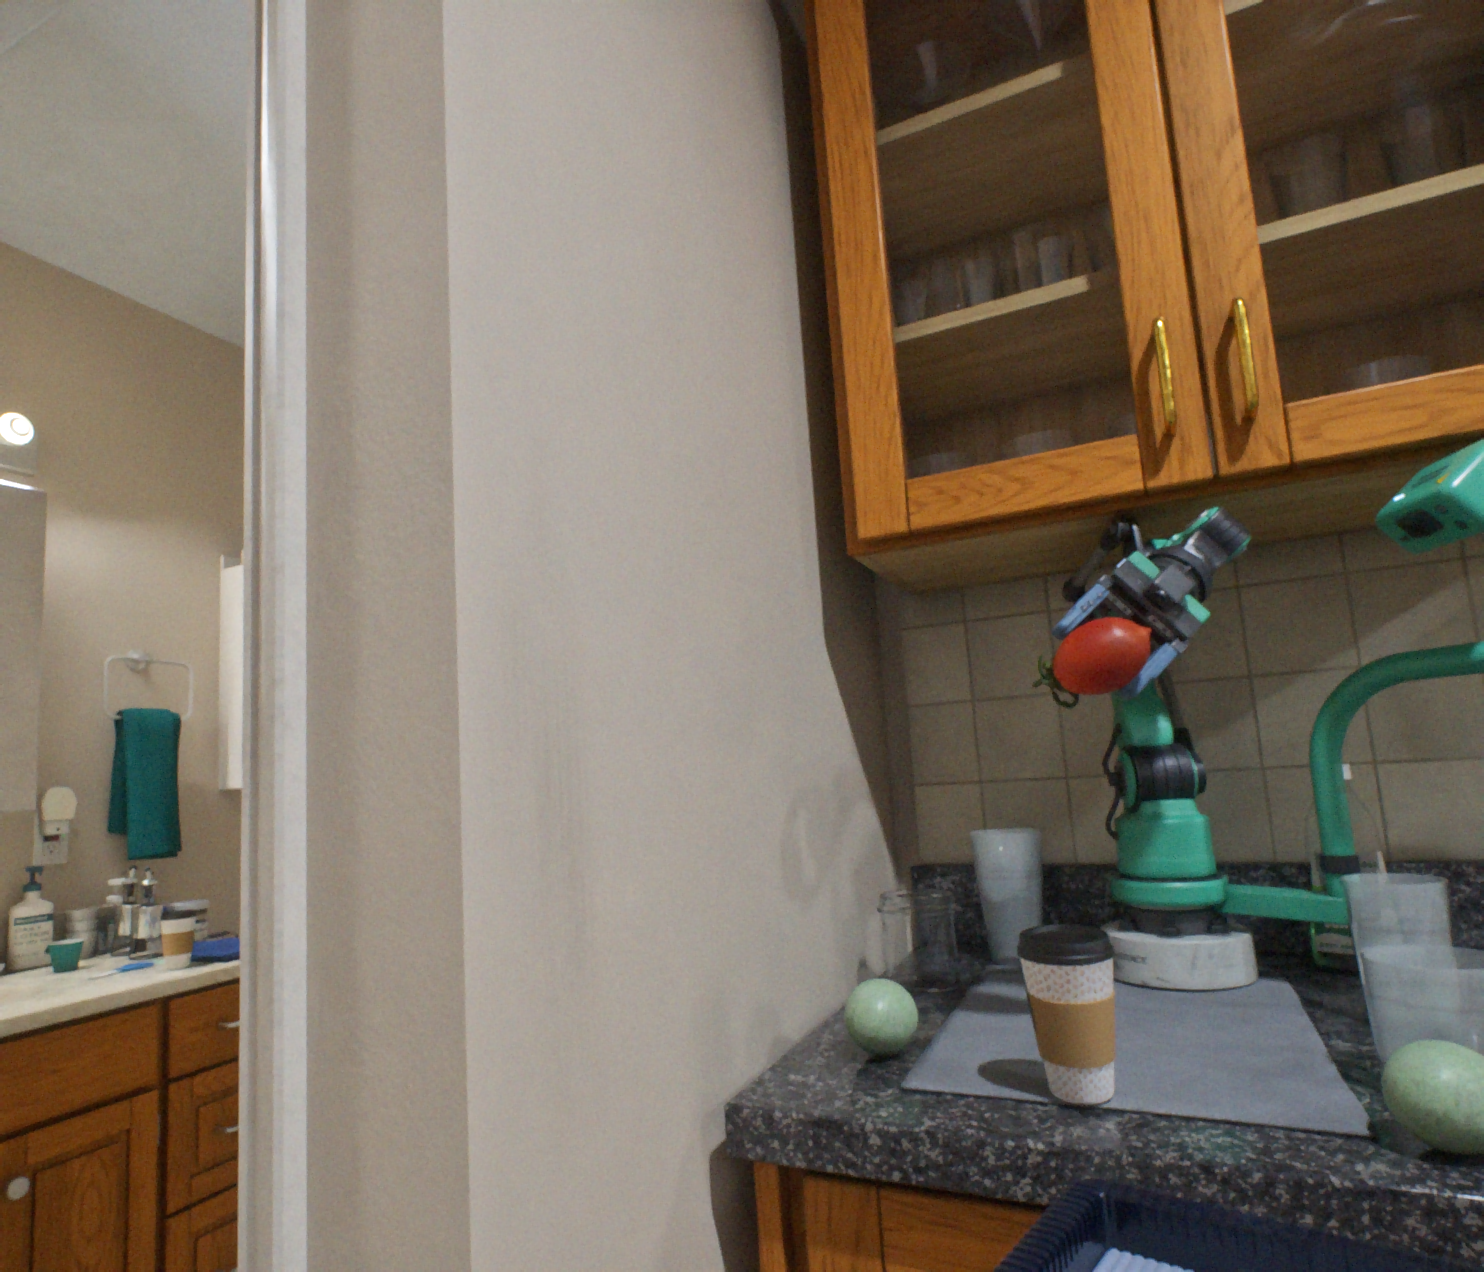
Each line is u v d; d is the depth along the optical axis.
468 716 0.488
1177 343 0.840
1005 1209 0.583
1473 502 0.662
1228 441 0.814
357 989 0.498
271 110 0.575
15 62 1.571
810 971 0.902
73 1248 1.494
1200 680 1.084
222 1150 1.739
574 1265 0.519
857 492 0.971
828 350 1.208
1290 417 0.793
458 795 0.477
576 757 0.576
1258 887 0.908
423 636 0.498
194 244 2.111
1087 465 0.867
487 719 0.502
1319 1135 0.545
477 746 0.492
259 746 0.537
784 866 0.870
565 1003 0.538
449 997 0.468
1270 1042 0.709
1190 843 0.910
